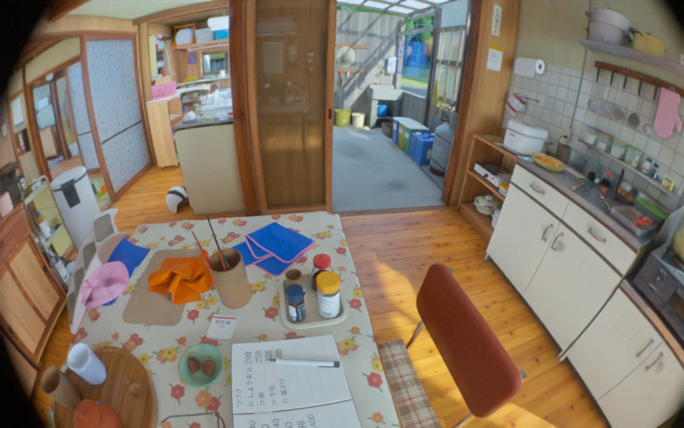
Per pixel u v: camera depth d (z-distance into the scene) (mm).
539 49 1547
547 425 805
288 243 768
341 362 460
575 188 1057
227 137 1874
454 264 1796
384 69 4638
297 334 526
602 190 1097
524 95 1834
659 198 850
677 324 445
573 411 827
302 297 521
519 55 1772
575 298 1036
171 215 2104
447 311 551
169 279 594
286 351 473
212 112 2126
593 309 918
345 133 4500
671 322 475
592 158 1312
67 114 3455
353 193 2609
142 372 374
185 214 2133
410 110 4389
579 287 1016
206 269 644
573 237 1063
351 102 4941
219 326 514
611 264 837
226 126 1828
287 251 745
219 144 1885
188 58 3557
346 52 4319
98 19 1359
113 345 406
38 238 854
